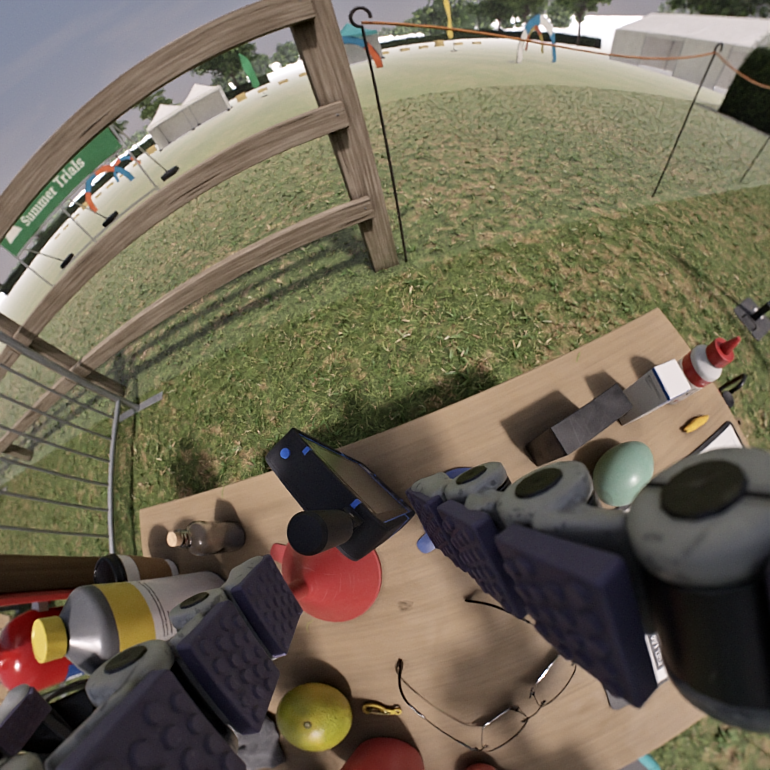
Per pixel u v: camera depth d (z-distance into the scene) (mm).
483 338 1011
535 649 172
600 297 982
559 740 108
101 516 976
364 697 176
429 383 975
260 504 300
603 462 213
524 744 116
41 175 356
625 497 184
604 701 118
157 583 182
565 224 1219
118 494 1003
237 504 305
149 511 320
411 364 1023
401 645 202
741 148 1521
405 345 1066
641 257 1030
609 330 909
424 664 188
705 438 211
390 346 1077
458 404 311
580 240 1149
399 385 995
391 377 1016
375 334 1118
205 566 271
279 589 62
